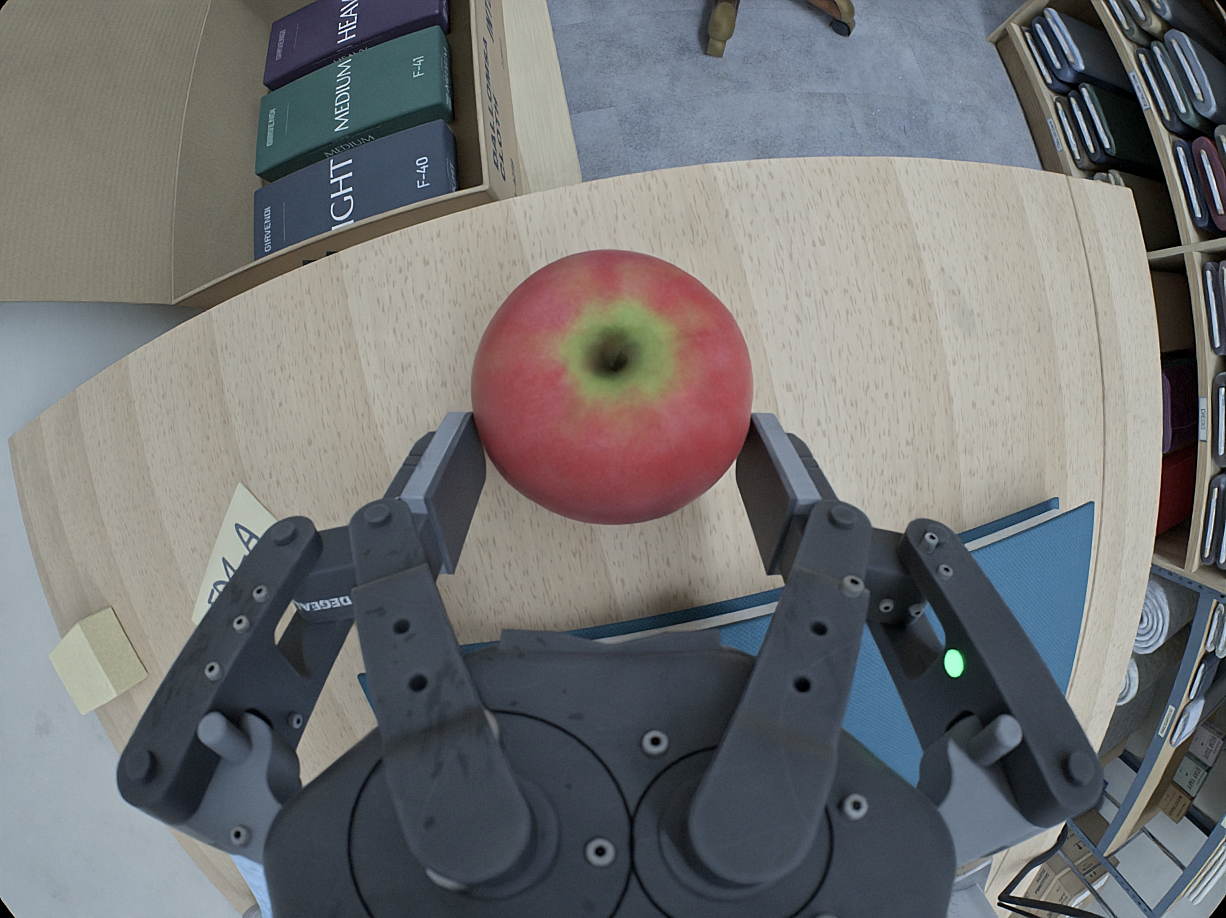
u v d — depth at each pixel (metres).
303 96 0.362
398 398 0.155
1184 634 0.818
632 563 0.161
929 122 0.910
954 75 0.876
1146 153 0.603
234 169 0.366
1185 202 0.466
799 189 0.140
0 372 0.163
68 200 0.182
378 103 0.365
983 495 0.153
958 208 0.138
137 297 0.266
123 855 0.162
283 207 0.382
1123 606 0.159
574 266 0.095
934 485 0.153
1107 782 1.054
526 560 0.162
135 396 0.158
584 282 0.092
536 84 0.405
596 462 0.088
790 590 0.060
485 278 0.148
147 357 0.155
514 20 0.391
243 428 0.158
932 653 0.074
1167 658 0.810
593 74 0.932
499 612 0.165
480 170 0.417
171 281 0.300
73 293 0.204
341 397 0.155
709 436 0.091
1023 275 0.140
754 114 0.936
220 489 0.163
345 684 0.173
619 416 0.087
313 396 0.156
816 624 0.056
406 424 0.156
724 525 0.158
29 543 0.178
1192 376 0.655
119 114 0.204
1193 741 0.616
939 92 0.890
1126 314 0.138
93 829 0.149
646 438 0.087
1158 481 0.149
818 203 0.141
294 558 0.069
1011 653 0.052
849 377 0.149
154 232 0.273
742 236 0.144
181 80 0.257
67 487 0.168
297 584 0.069
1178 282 0.649
